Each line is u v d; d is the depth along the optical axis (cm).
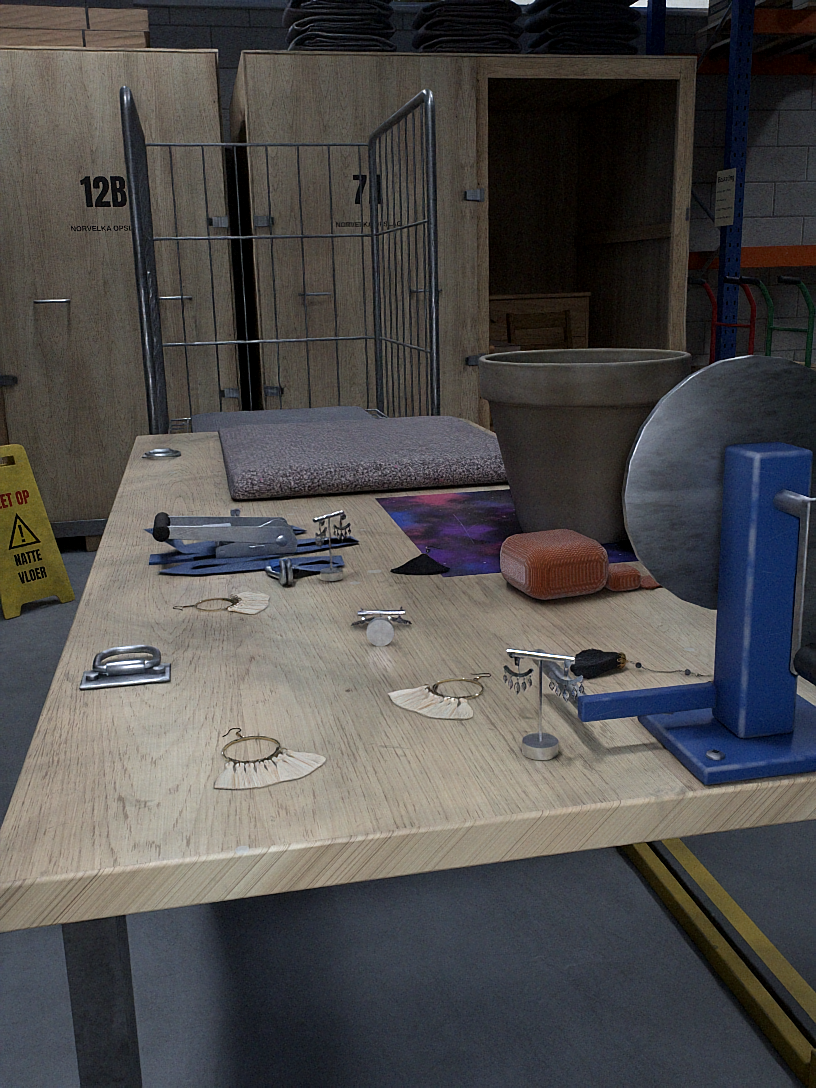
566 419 111.9
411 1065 159.1
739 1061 158.3
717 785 62.9
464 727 71.9
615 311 585.3
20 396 450.5
